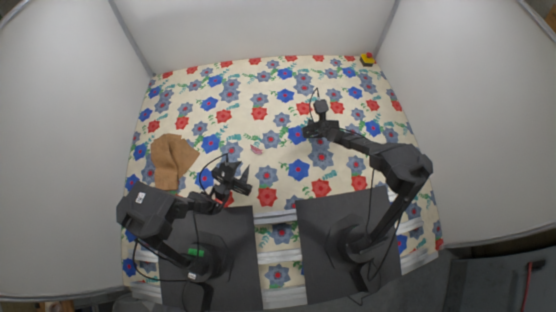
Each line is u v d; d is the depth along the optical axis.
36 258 0.188
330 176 0.749
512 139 0.281
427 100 0.700
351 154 0.789
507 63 0.249
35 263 0.177
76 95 0.444
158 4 0.637
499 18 0.213
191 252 0.510
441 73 0.577
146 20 0.690
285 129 0.841
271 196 0.717
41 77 0.269
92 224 0.474
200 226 0.622
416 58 0.710
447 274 1.126
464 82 0.465
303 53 1.054
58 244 0.291
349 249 0.513
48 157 0.319
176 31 0.800
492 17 0.240
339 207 0.650
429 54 0.617
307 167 0.766
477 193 0.439
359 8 0.771
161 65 0.972
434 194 0.693
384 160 0.308
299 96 0.922
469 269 0.893
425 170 0.273
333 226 0.614
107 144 0.632
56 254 0.269
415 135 0.822
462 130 0.515
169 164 0.746
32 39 0.192
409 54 0.752
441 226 0.625
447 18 0.444
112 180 0.643
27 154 0.234
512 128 0.278
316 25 0.879
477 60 0.374
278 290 0.536
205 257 0.506
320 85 0.956
